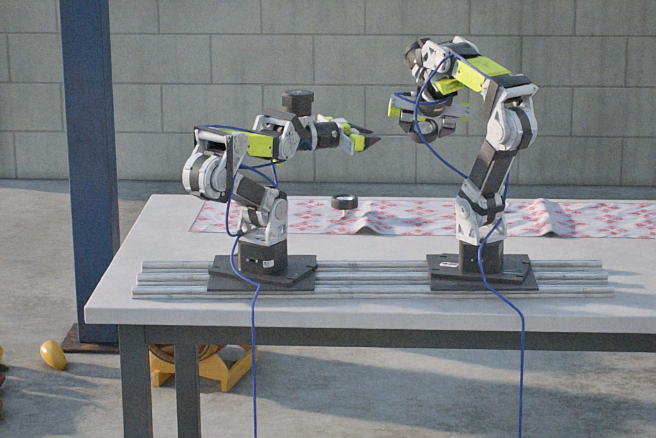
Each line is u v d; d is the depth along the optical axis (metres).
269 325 3.128
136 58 6.565
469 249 3.197
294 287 3.161
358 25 6.462
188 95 6.596
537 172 6.592
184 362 3.886
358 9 6.443
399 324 3.109
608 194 6.478
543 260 3.321
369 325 3.114
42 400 4.604
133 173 6.711
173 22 6.510
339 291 3.172
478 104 6.525
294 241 3.515
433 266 3.244
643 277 3.278
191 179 3.033
